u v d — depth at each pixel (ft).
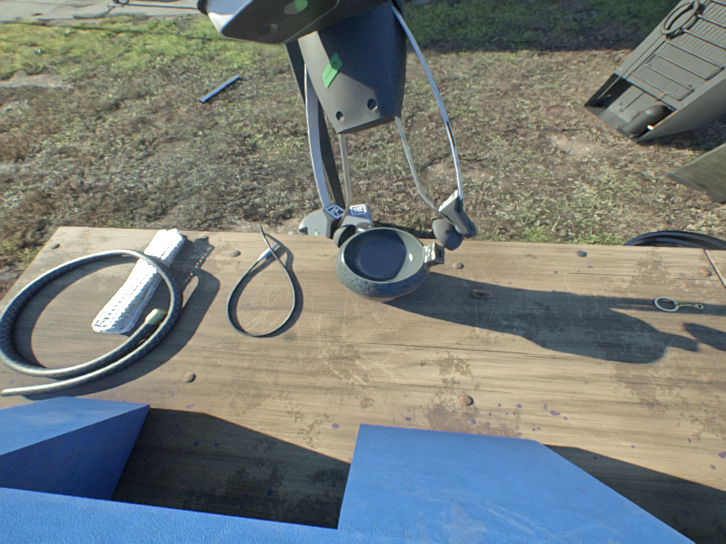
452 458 0.573
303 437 0.797
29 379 0.919
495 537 0.353
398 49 0.373
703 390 0.802
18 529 0.320
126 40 6.242
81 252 1.168
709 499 0.686
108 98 5.130
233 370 0.899
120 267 1.120
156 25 6.650
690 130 3.880
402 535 0.347
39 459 0.535
